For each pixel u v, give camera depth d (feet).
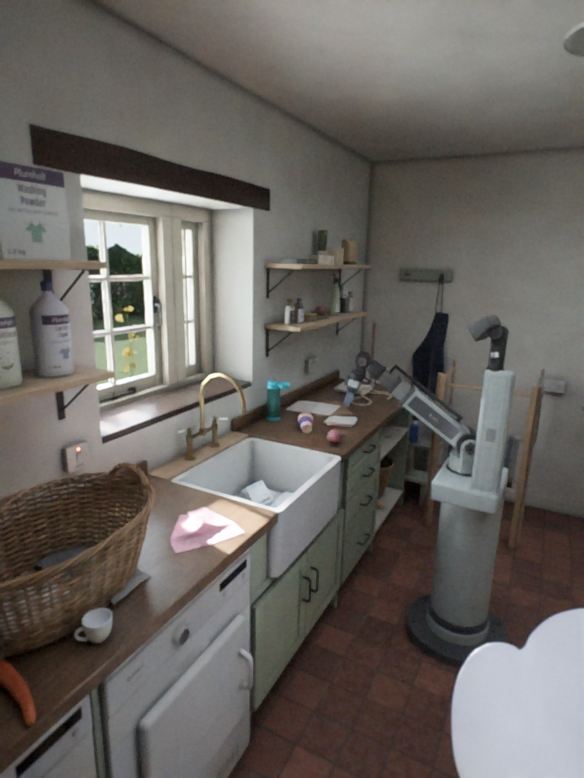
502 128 9.055
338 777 5.713
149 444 6.555
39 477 5.137
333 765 5.853
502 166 11.047
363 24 5.248
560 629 4.774
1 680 3.221
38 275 4.818
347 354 12.706
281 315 9.294
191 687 4.464
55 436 5.242
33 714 3.015
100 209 6.423
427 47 5.763
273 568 5.911
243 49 5.948
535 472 12.107
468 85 6.942
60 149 4.823
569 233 10.727
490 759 4.472
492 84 6.880
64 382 4.408
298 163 9.075
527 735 4.714
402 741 6.164
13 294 4.621
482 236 11.539
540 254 11.067
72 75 4.847
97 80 5.103
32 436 5.000
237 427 8.340
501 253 11.429
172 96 6.065
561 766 4.484
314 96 7.570
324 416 9.173
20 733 2.953
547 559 10.092
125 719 3.903
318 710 6.560
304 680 7.024
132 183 5.680
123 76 5.382
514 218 11.155
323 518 7.023
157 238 7.442
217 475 7.265
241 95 7.285
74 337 5.283
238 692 5.306
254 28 5.402
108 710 3.703
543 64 6.159
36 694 3.217
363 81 6.893
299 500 6.151
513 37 5.456
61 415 5.253
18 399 4.032
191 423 7.298
